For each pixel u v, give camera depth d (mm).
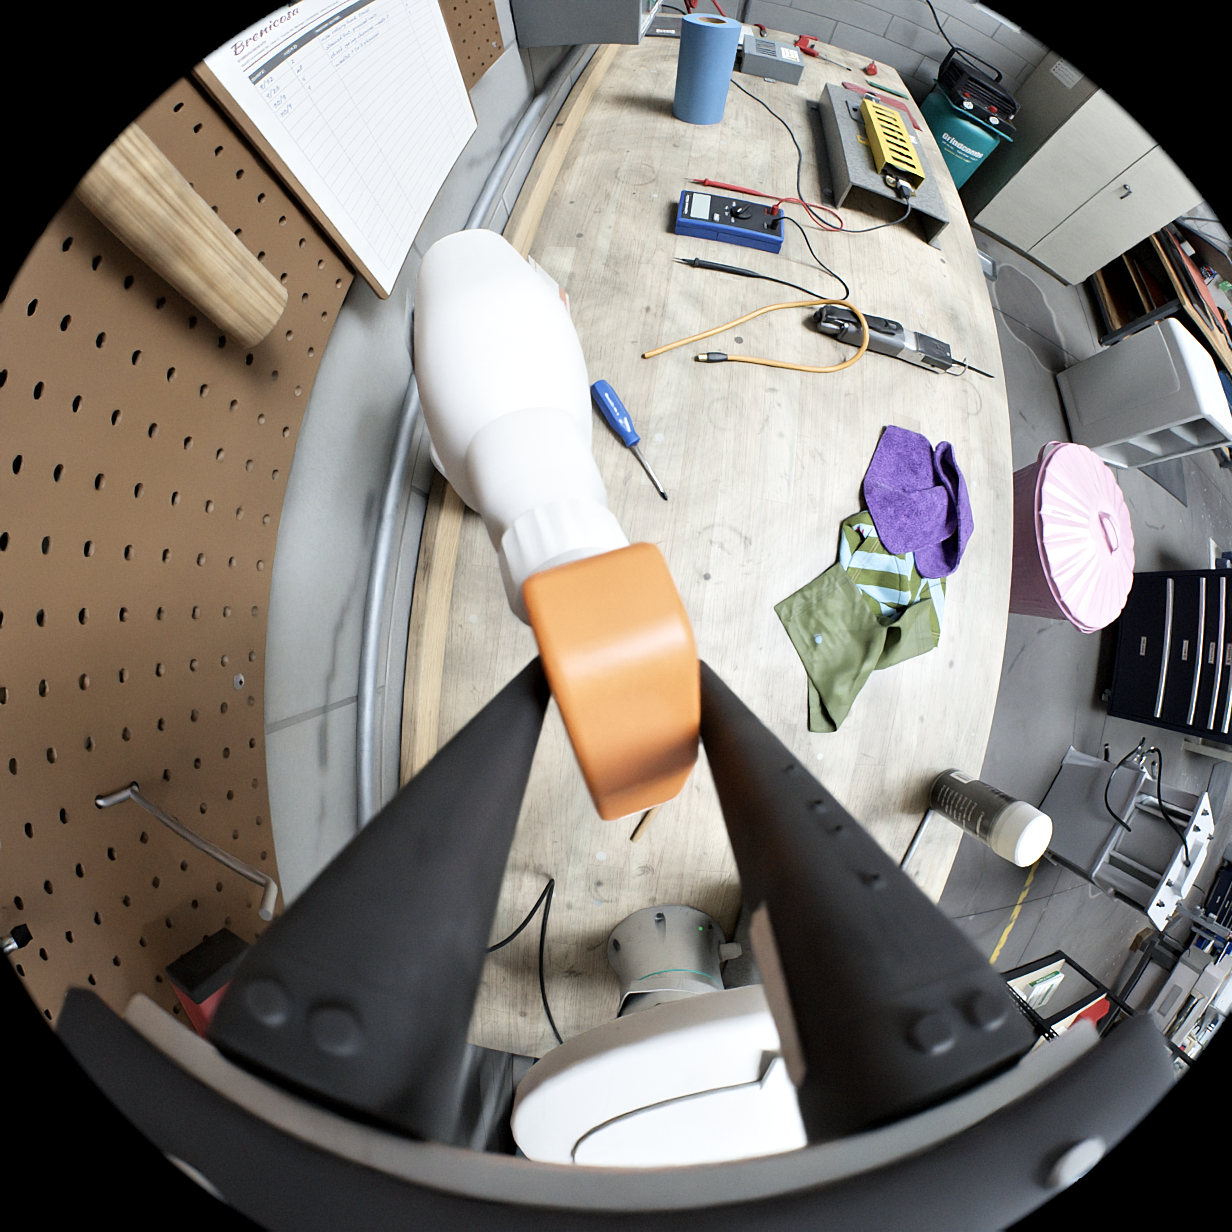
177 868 149
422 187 245
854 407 579
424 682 524
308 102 92
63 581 87
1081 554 855
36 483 62
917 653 581
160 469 135
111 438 99
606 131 556
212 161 71
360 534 385
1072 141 477
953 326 576
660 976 467
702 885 596
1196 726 858
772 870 56
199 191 78
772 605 585
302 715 326
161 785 148
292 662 306
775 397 577
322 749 356
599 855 592
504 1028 601
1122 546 845
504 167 389
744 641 586
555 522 116
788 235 569
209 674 190
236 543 203
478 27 158
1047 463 886
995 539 587
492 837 57
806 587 581
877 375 578
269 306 135
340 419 314
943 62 585
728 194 565
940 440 582
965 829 504
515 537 119
